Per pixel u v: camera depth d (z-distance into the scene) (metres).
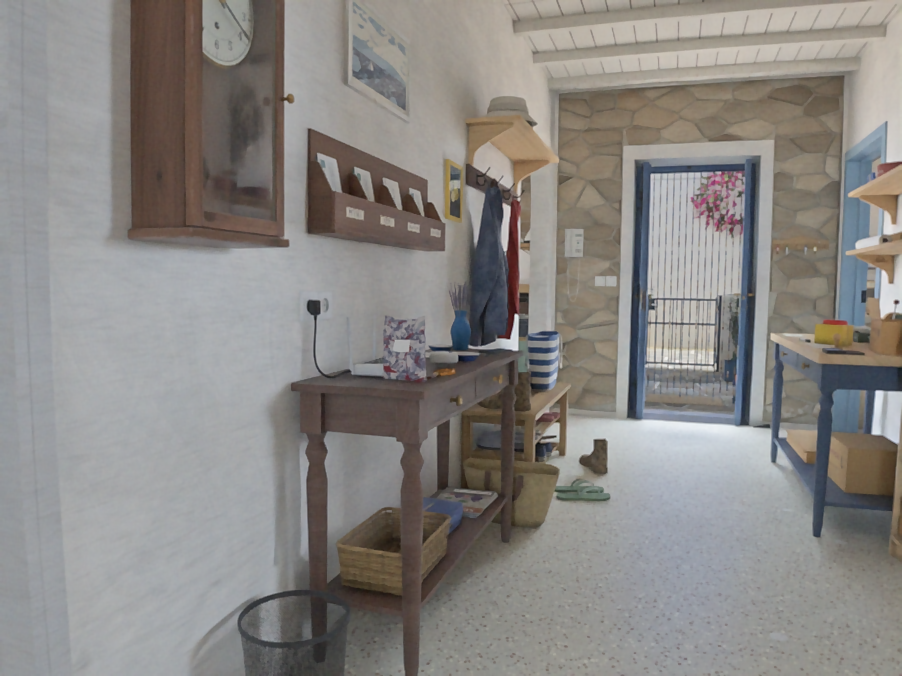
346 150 1.987
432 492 2.870
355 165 2.047
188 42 1.141
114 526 1.198
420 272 2.639
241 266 1.539
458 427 3.194
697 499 3.289
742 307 4.972
